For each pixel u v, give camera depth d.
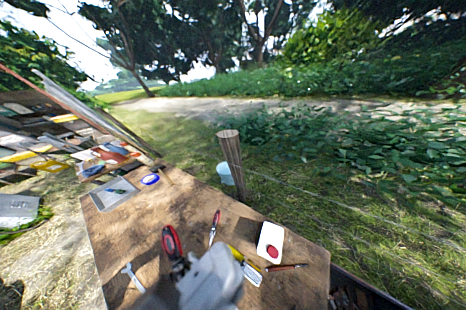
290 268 0.351
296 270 0.352
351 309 0.568
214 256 0.179
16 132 2.754
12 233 1.160
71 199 1.595
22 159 2.881
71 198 1.611
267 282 0.337
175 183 0.716
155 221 0.524
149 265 0.395
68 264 0.975
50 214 1.376
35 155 3.004
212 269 0.161
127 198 0.635
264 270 0.359
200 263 0.178
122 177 0.755
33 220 1.299
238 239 0.434
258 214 0.506
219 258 0.172
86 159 1.026
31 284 0.890
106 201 0.645
